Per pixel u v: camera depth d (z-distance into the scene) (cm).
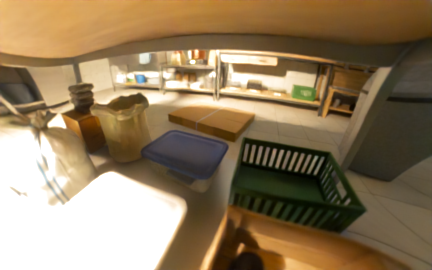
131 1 17.7
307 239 27.5
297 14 21.5
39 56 66.2
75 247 24.3
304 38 40.6
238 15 27.0
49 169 35.6
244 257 27.2
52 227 27.3
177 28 40.7
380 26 21.6
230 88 259.0
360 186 79.8
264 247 35.3
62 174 38.0
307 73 235.7
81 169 43.9
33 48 45.3
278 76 258.0
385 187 77.9
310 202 33.7
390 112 68.8
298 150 58.5
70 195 40.0
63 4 16.3
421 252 51.1
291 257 32.9
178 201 38.8
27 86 190.3
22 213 41.1
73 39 36.0
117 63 302.4
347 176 89.7
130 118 62.9
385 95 36.8
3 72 195.6
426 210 66.2
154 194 40.7
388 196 71.9
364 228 56.3
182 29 42.5
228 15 27.4
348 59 37.6
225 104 242.6
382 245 50.9
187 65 248.3
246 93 237.1
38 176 33.6
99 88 369.0
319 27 26.3
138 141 68.4
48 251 32.4
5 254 47.9
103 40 46.8
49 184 35.2
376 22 20.1
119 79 339.9
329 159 52.9
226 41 50.4
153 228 31.2
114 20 25.6
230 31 44.9
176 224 32.6
